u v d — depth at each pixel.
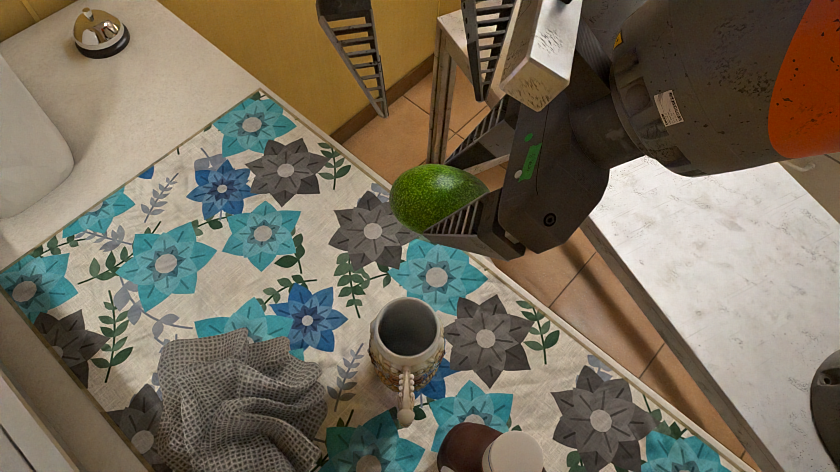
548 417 0.677
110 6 0.993
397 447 0.656
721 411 0.877
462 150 0.438
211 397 0.641
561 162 0.317
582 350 0.717
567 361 0.710
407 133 2.012
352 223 0.796
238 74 0.925
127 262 0.759
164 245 0.772
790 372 0.867
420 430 0.666
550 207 0.324
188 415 0.629
